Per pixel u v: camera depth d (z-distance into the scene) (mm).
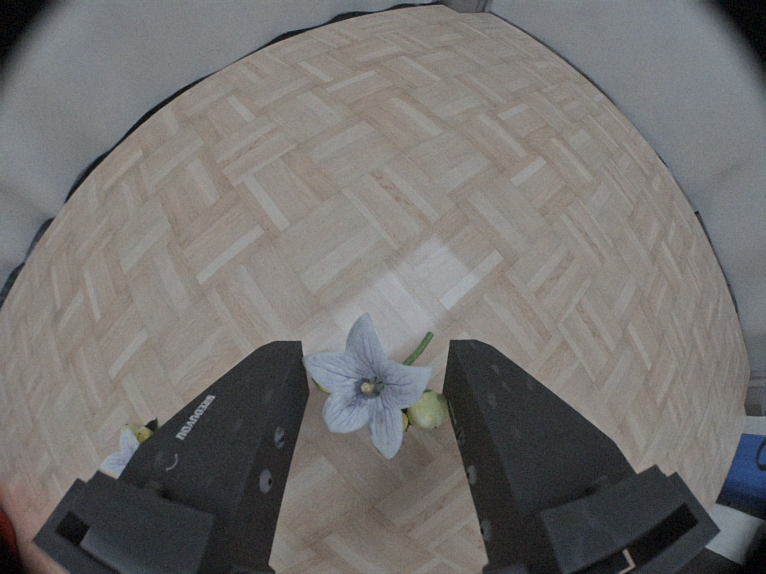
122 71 123
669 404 163
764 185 105
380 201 175
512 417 64
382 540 131
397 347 157
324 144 181
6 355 113
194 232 161
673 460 151
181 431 55
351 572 124
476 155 190
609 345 168
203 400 67
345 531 131
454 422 90
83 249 150
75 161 149
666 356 172
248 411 65
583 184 198
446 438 148
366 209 173
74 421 120
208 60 179
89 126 132
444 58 219
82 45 71
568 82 241
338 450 143
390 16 239
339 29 223
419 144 187
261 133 181
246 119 183
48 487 95
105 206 159
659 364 170
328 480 138
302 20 208
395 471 142
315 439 143
